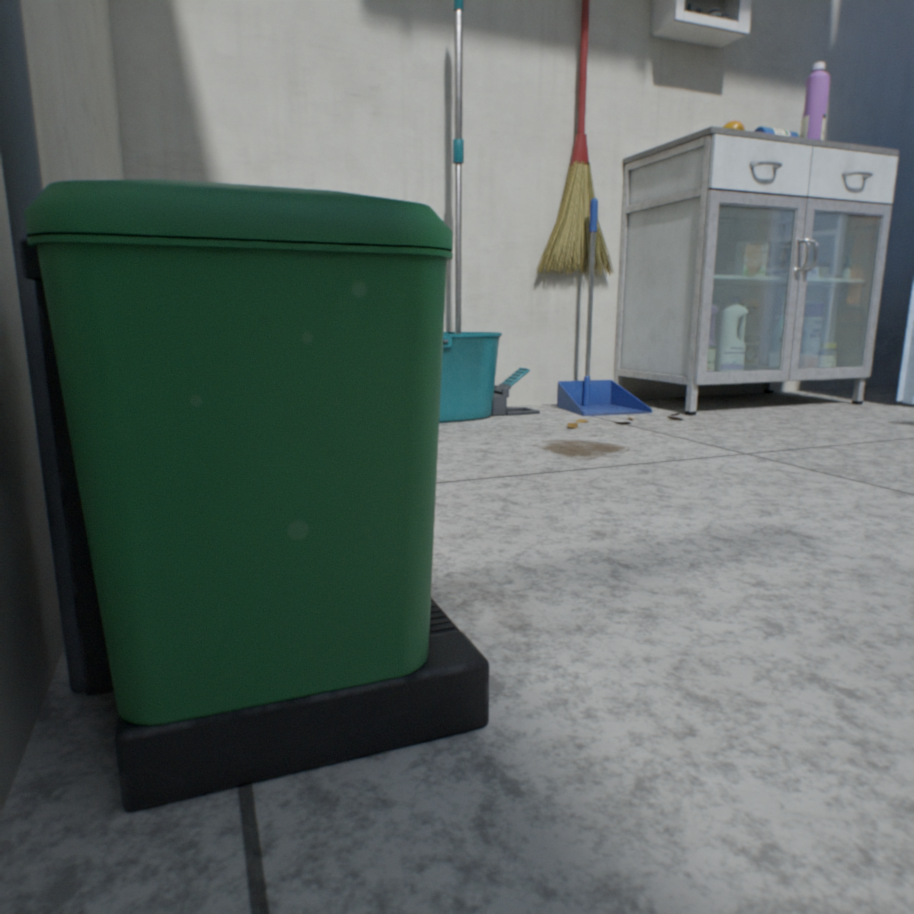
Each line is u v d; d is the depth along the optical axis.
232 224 0.374
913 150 2.927
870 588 0.795
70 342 0.367
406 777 0.468
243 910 0.363
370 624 0.468
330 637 0.459
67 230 0.348
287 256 0.392
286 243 0.387
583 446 1.674
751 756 0.490
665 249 2.266
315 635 0.454
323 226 0.392
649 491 1.240
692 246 2.145
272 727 0.456
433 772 0.473
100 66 1.439
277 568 0.434
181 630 0.420
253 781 0.459
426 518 0.470
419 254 0.419
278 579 0.436
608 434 1.846
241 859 0.397
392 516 0.455
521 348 2.419
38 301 0.443
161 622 0.414
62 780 0.465
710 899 0.370
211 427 0.399
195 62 1.879
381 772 0.473
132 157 1.868
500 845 0.408
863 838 0.413
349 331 0.415
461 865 0.393
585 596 0.772
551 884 0.380
